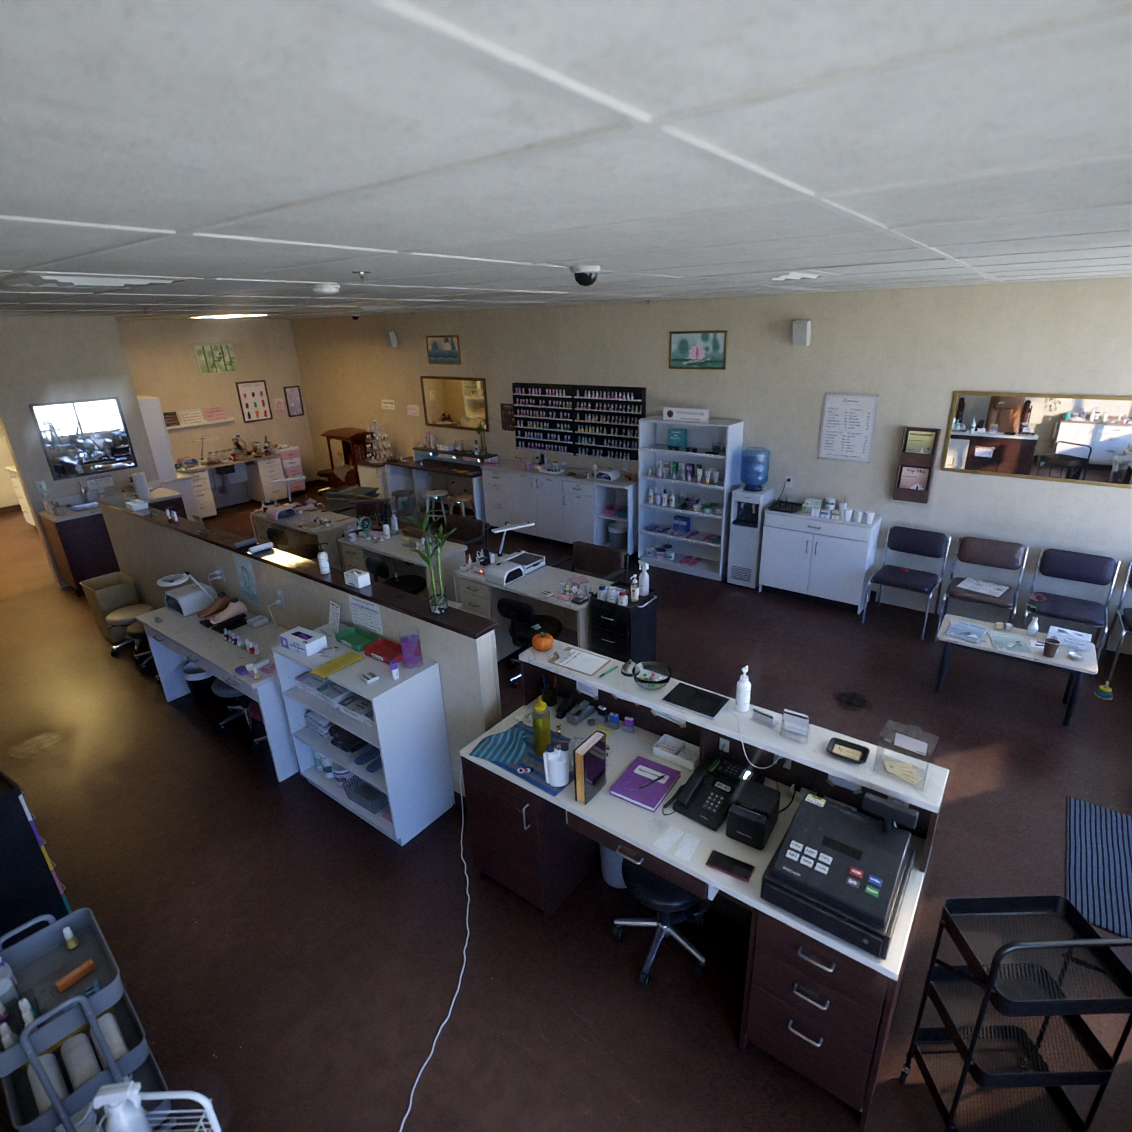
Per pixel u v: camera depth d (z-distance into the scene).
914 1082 2.197
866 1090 2.011
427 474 9.195
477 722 3.162
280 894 3.000
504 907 2.902
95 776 3.843
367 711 3.211
